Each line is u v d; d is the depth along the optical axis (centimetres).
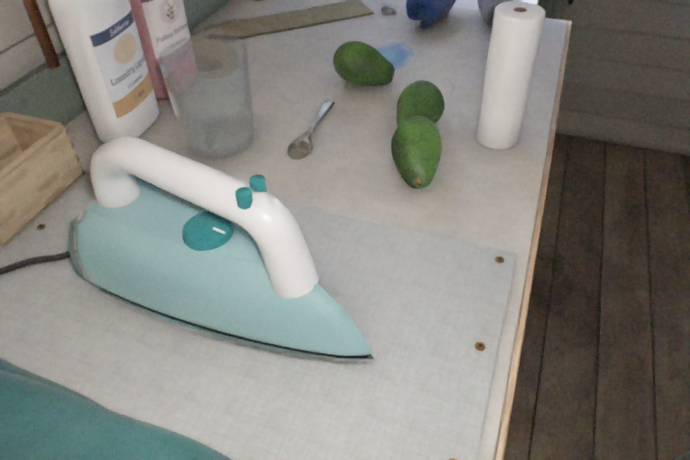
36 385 43.9
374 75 76.6
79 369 45.3
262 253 40.5
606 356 152.9
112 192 47.5
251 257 43.6
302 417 41.8
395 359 45.4
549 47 87.5
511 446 134.8
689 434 135.6
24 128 63.2
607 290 170.2
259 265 43.1
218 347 46.6
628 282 172.3
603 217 195.0
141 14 69.7
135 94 68.5
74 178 64.4
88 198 61.6
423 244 55.1
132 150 42.9
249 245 44.6
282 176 64.5
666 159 218.6
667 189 205.0
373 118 73.2
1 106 64.0
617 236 187.4
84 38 60.3
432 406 42.2
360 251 54.6
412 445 40.0
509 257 53.5
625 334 158.0
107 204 48.3
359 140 69.6
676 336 157.0
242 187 38.8
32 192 59.1
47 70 69.0
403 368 44.7
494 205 59.9
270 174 64.8
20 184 57.4
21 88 66.0
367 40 90.7
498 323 47.8
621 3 193.2
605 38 202.6
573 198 202.4
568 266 177.9
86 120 74.7
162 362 45.7
